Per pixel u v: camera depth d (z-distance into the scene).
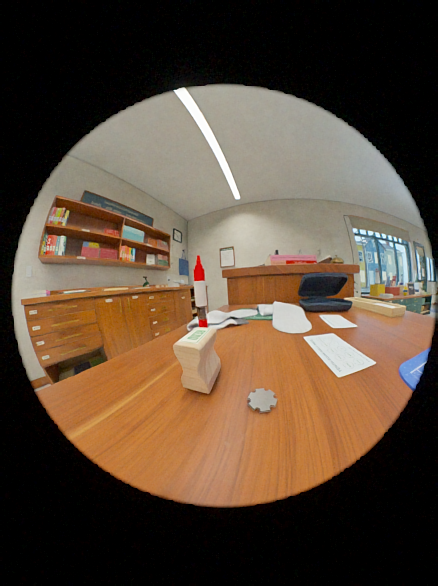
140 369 0.083
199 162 0.965
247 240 2.206
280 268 0.400
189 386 0.064
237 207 2.178
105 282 0.992
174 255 2.308
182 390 0.067
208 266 2.574
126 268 1.290
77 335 0.393
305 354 0.096
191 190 1.571
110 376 0.060
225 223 2.324
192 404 0.054
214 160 0.956
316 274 0.247
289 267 0.387
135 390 0.056
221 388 0.071
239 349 0.130
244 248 2.248
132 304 0.970
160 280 1.957
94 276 0.841
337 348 0.085
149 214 1.534
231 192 1.727
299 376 0.069
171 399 0.056
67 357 0.281
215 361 0.085
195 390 0.064
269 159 0.877
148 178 1.018
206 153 0.816
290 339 0.136
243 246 2.250
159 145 0.520
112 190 0.751
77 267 0.616
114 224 0.976
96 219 0.706
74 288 0.598
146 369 0.085
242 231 2.217
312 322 0.180
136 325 0.995
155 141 0.441
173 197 1.664
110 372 0.065
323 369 0.066
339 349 0.082
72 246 0.507
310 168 0.818
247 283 0.463
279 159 0.837
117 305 0.806
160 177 1.085
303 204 1.653
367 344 0.065
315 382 0.056
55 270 0.359
